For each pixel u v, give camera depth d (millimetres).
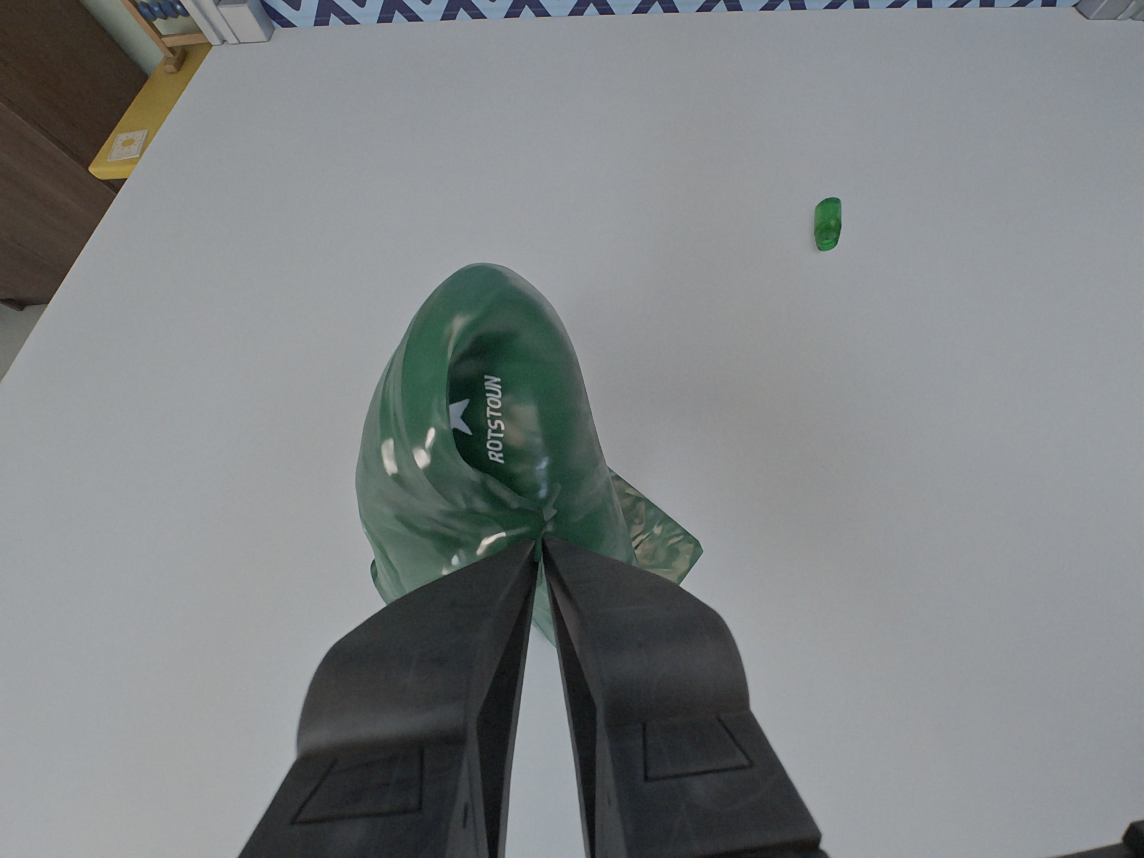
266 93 433
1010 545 235
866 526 241
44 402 284
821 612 223
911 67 436
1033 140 384
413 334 86
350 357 295
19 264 1028
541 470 117
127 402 282
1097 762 194
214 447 268
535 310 105
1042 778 192
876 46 453
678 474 256
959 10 485
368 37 477
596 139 391
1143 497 245
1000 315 301
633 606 55
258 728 205
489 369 110
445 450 83
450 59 454
